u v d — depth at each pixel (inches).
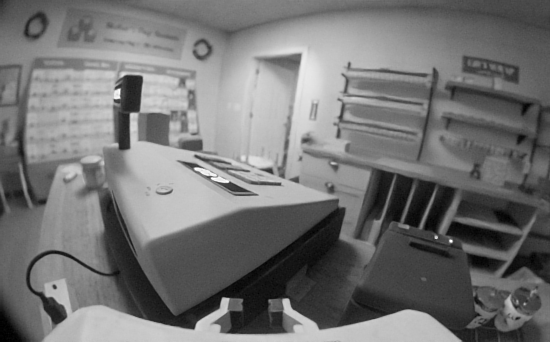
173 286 4.57
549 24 30.97
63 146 42.77
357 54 77.71
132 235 4.44
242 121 115.96
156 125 27.32
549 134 42.38
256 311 8.26
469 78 51.66
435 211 67.96
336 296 11.11
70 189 13.46
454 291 6.07
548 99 40.96
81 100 50.21
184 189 7.53
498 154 51.39
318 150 65.05
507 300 6.59
